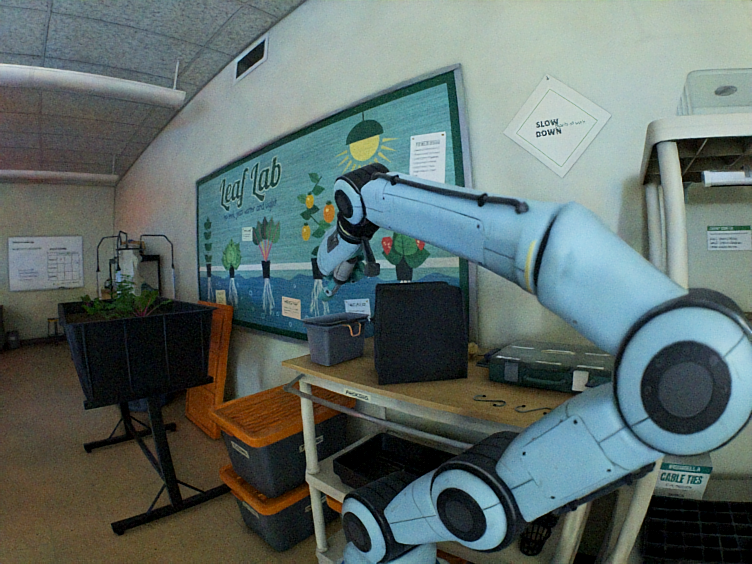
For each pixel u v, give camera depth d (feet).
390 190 1.320
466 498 0.935
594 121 2.977
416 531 1.224
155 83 8.265
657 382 0.544
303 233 5.954
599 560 2.549
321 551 3.634
